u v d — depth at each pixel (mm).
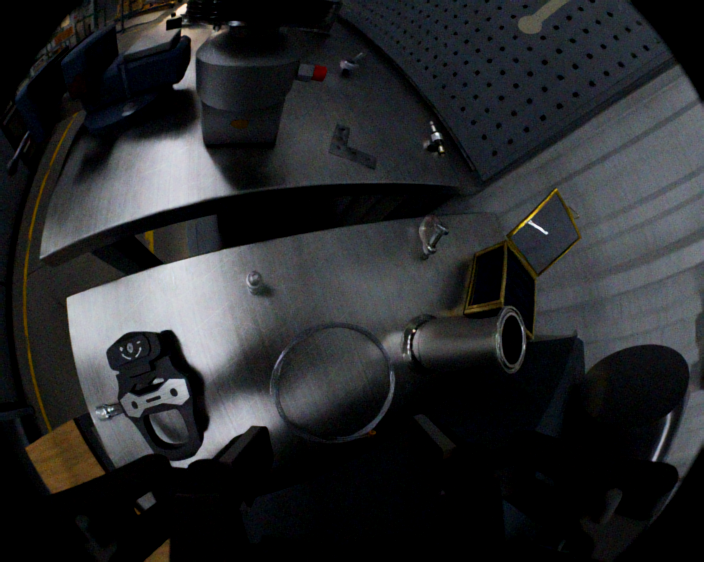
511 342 144
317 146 228
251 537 57
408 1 254
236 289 158
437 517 62
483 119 291
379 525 67
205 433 115
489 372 202
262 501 95
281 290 173
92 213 104
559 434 94
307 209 989
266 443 76
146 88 120
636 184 124
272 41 92
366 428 167
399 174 270
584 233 233
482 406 150
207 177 167
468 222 309
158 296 128
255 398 141
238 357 145
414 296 226
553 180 263
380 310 205
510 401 135
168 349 116
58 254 79
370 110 294
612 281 190
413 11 266
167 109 157
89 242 106
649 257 124
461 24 212
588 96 117
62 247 80
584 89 117
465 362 151
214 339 141
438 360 169
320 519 77
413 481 97
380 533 60
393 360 197
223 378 136
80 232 95
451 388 216
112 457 60
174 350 122
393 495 89
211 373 133
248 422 133
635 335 154
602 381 93
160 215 146
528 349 201
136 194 131
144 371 93
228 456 51
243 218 848
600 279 212
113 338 100
